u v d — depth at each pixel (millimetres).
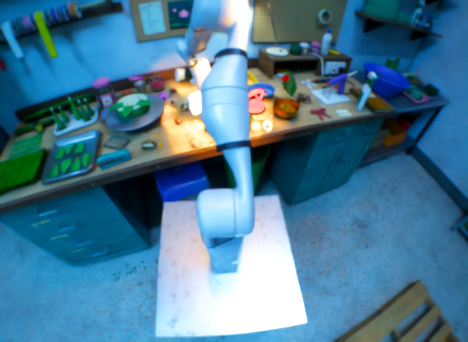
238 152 365
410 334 938
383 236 1505
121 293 1170
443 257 1358
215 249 429
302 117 988
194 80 802
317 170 1381
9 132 955
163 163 776
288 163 1482
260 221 710
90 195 802
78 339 941
